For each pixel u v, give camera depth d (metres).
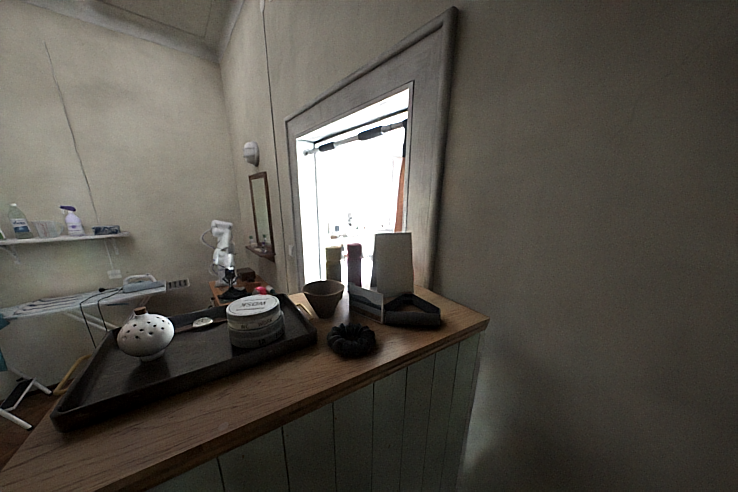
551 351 0.566
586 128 0.457
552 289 0.544
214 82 2.430
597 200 0.462
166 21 2.011
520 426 0.655
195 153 2.454
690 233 0.385
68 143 1.927
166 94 2.226
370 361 0.417
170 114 2.273
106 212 2.143
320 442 0.375
